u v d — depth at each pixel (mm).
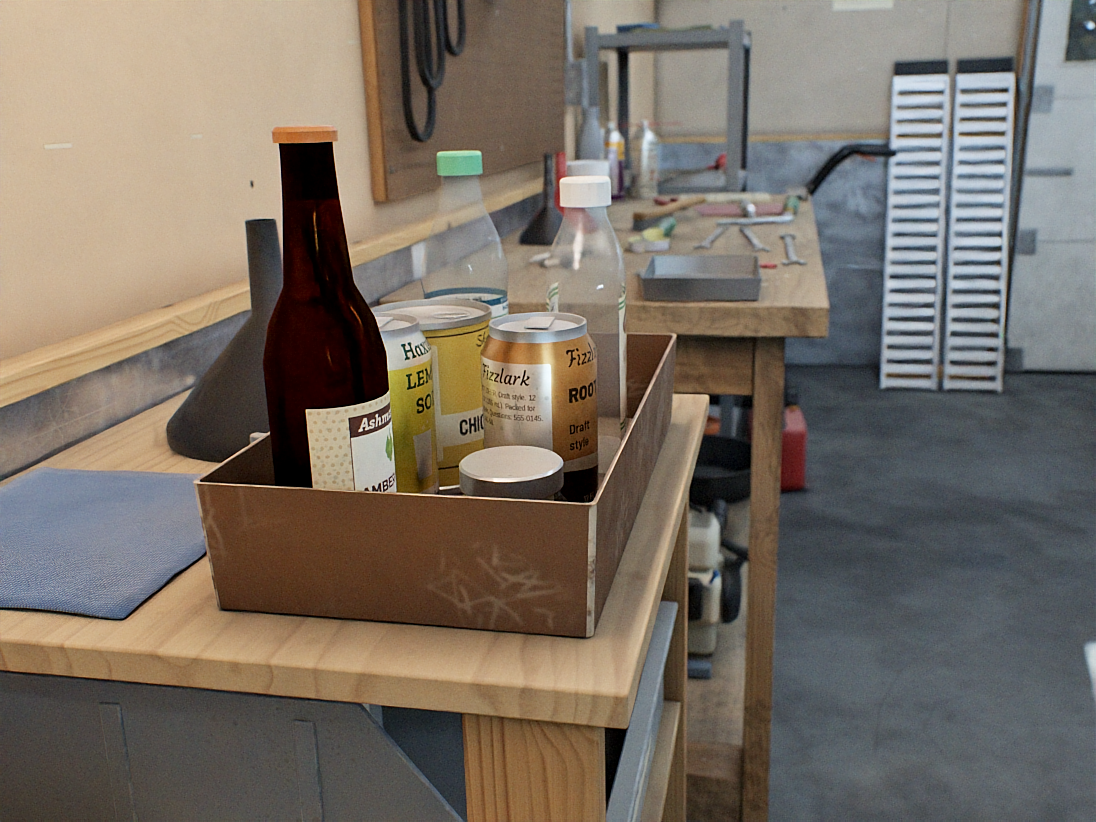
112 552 607
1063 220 4147
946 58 4145
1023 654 2210
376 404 525
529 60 2203
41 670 519
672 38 2692
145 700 562
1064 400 3962
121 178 913
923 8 4113
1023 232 4185
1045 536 2780
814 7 4191
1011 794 1779
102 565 591
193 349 977
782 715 2012
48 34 821
